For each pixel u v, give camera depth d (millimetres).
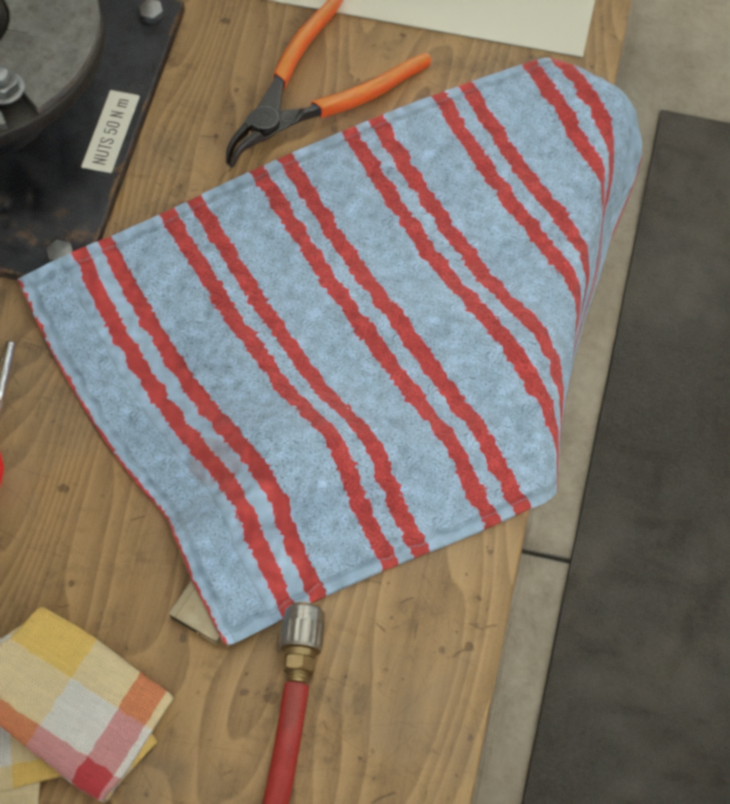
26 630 948
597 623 1874
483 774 1798
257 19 1192
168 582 989
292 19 1192
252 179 1121
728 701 1831
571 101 1140
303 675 945
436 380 1043
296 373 1047
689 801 1779
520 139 1136
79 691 942
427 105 1150
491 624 976
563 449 1982
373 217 1106
